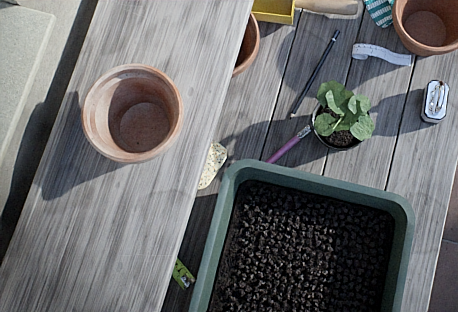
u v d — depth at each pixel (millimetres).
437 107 1285
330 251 1240
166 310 1279
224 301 1226
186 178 970
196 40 1014
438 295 2125
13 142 913
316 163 1341
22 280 938
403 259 1178
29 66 816
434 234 1316
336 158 1344
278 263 1237
